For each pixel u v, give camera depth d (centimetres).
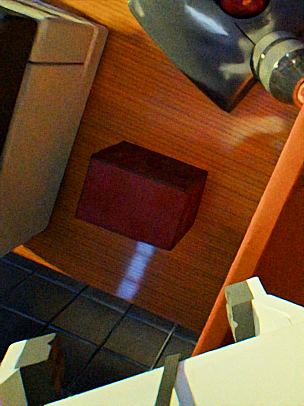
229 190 33.9
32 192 29.8
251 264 20.9
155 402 10.1
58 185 33.1
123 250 35.0
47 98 27.2
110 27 32.2
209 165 33.7
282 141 33.1
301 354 11.9
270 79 26.0
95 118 33.4
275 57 26.0
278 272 34.4
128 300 35.7
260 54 27.1
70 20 27.1
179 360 12.5
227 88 29.7
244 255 20.8
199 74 29.5
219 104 30.7
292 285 34.6
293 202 33.5
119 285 35.5
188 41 28.8
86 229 34.9
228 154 33.5
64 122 30.3
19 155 26.7
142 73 32.7
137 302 35.7
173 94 32.9
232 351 12.2
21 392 13.3
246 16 28.6
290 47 26.2
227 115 33.0
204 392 10.8
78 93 30.7
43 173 30.3
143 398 10.7
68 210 34.7
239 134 33.2
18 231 30.1
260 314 15.8
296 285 34.5
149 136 33.5
